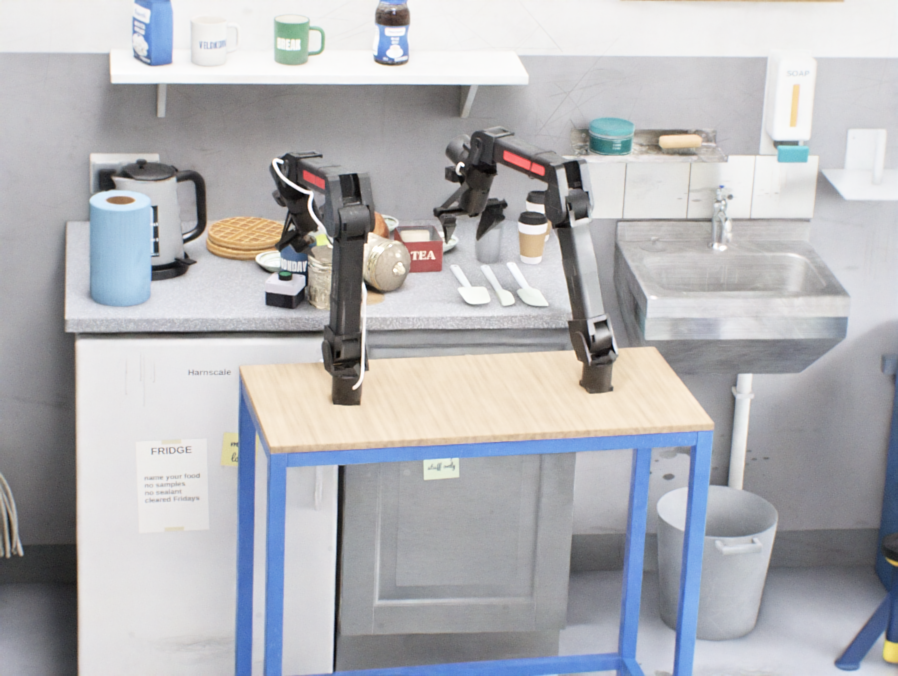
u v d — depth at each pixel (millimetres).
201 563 5594
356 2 5802
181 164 5885
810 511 6416
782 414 6310
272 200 5944
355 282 5053
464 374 5297
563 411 5142
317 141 5907
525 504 5660
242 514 5376
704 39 5940
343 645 5796
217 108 5849
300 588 5647
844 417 6335
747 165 6057
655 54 5937
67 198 5879
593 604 6231
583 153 5913
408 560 5669
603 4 5878
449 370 5313
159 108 5772
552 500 5661
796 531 6428
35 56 5752
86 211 5896
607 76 5941
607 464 6297
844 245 6170
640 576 5639
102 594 5590
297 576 5635
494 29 5866
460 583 5706
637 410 5163
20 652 5894
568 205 5184
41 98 5788
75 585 6208
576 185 5223
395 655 5822
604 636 6084
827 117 6047
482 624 5748
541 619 5763
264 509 5567
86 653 5636
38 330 5983
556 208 5178
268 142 5893
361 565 5657
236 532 5578
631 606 5662
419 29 5844
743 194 6082
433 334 5483
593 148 5900
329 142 5912
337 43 5830
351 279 5047
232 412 5477
